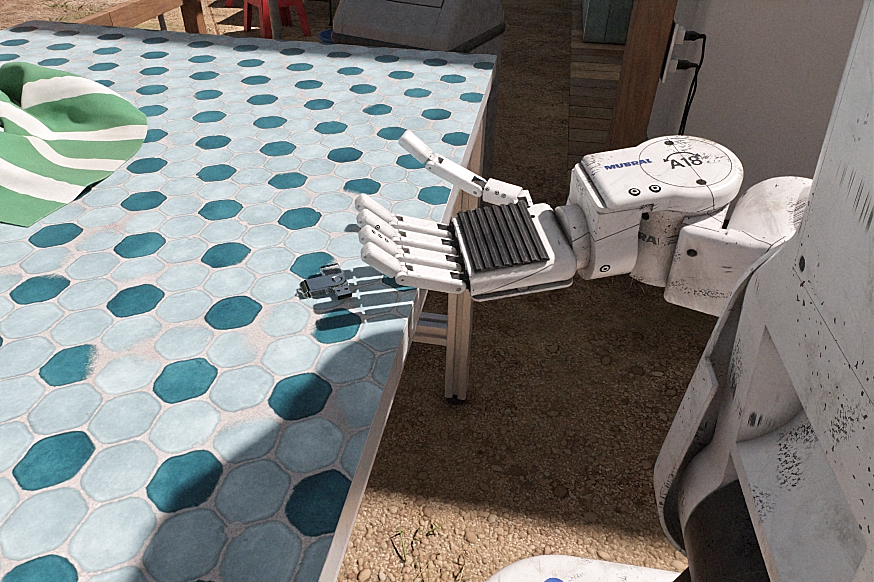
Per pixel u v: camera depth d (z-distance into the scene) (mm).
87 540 324
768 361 297
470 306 1267
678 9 2019
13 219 577
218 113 801
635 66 1678
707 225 449
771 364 298
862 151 200
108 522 332
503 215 507
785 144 1895
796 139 1881
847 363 210
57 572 310
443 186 649
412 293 498
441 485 1265
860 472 202
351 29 1637
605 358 1579
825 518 275
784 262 263
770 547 283
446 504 1230
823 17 1691
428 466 1302
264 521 333
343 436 380
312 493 347
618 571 728
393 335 456
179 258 533
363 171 674
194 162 684
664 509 427
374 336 455
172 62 965
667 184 452
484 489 1259
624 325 1686
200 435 379
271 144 727
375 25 1603
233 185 642
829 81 1777
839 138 216
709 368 347
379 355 438
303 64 972
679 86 1869
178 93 856
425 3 1560
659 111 2113
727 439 345
